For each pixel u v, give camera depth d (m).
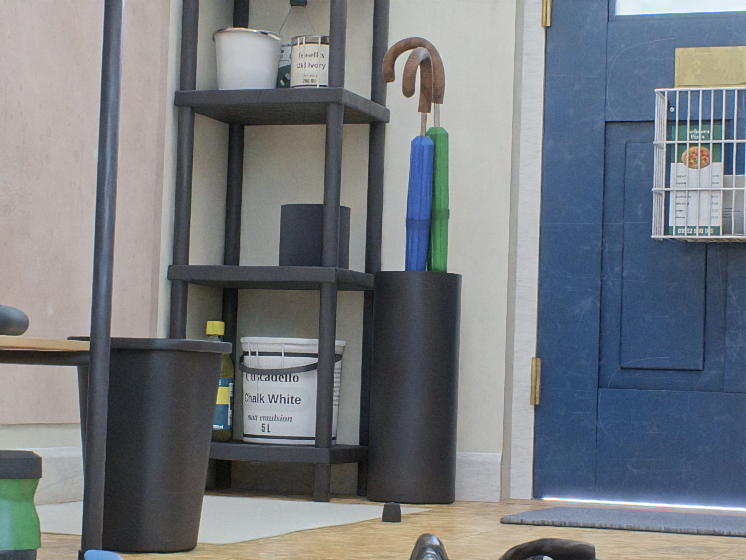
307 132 3.847
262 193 3.872
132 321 3.476
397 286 3.538
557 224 3.719
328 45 3.597
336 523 2.931
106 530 2.353
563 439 3.687
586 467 3.667
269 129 3.876
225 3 3.868
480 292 3.699
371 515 3.139
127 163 3.449
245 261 3.876
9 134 3.055
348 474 3.756
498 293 3.686
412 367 3.520
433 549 1.718
